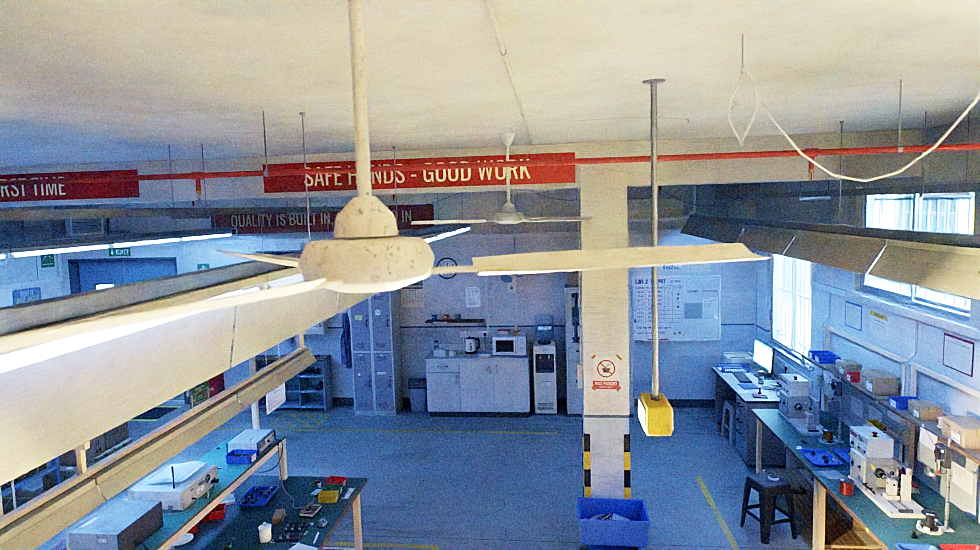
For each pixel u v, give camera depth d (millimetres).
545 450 7412
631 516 4870
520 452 7374
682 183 4857
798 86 2696
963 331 4155
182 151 4654
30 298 9123
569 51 1956
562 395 8982
